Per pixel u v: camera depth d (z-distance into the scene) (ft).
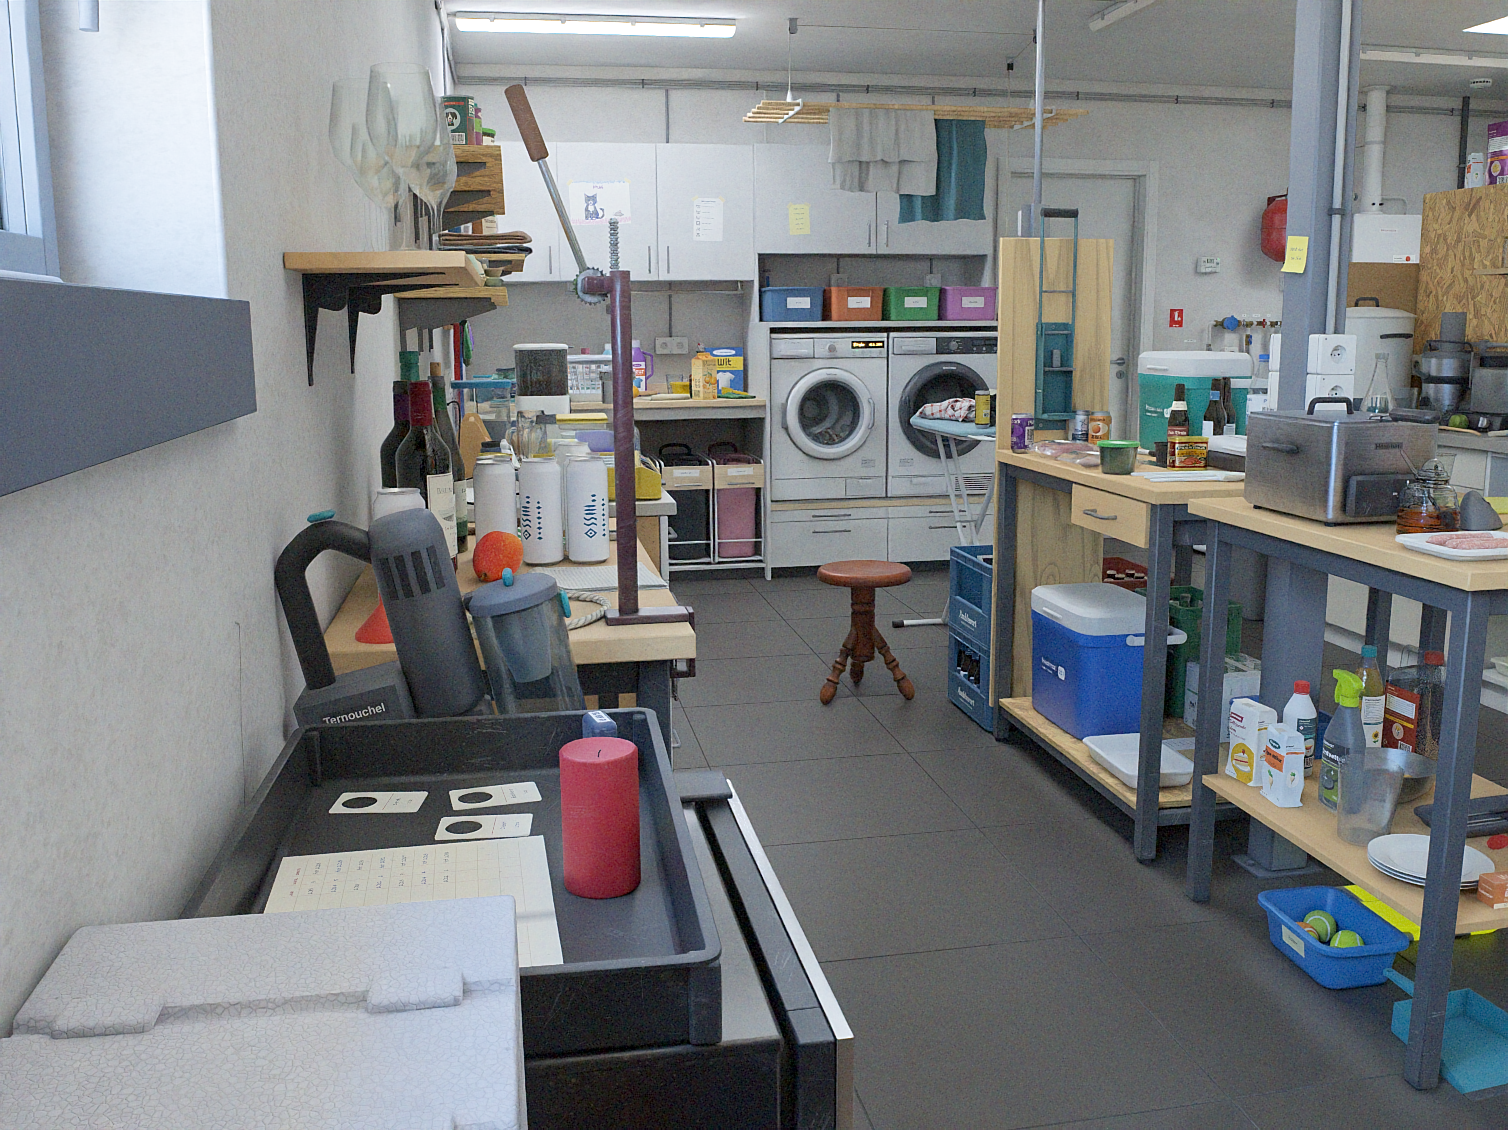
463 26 17.567
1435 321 16.920
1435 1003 6.801
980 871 9.874
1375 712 9.007
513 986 2.040
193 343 3.053
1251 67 21.674
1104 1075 7.136
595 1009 2.492
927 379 21.105
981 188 19.462
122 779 2.583
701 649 16.770
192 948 2.132
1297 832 8.040
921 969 8.372
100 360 2.350
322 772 3.981
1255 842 9.874
